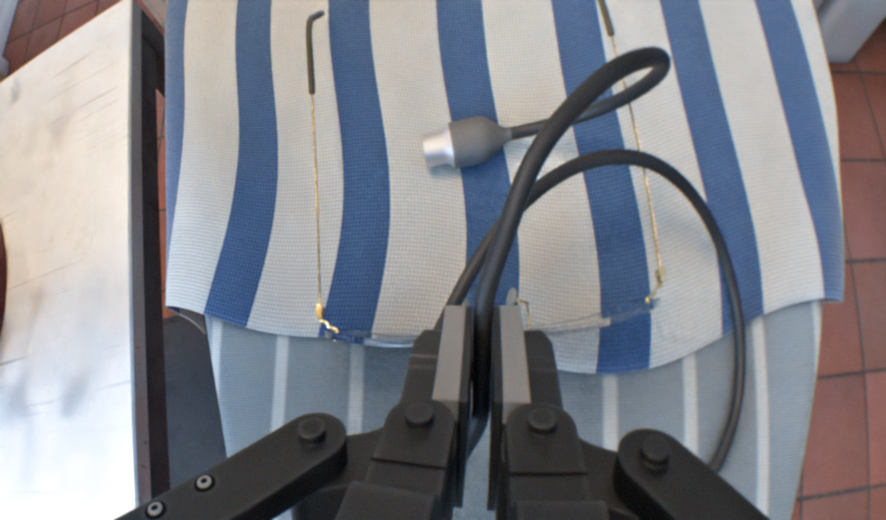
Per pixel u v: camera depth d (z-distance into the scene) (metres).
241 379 0.226
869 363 0.469
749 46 0.137
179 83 0.281
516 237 0.181
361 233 0.213
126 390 0.293
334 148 0.229
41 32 1.984
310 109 0.240
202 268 0.245
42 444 0.315
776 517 0.104
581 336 0.160
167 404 0.893
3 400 0.343
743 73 0.138
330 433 0.085
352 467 0.083
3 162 0.411
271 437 0.088
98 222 0.336
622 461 0.058
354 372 0.202
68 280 0.337
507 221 0.098
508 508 0.063
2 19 2.098
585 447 0.069
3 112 0.432
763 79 0.132
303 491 0.079
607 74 0.091
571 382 0.159
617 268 0.158
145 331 0.319
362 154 0.222
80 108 0.376
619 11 0.172
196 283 0.245
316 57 0.246
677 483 0.050
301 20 0.256
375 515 0.060
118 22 0.381
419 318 0.193
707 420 0.128
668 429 0.136
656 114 0.158
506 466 0.069
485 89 0.199
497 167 0.190
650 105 0.160
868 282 0.492
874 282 0.482
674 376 0.139
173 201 0.266
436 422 0.079
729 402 0.125
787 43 0.124
